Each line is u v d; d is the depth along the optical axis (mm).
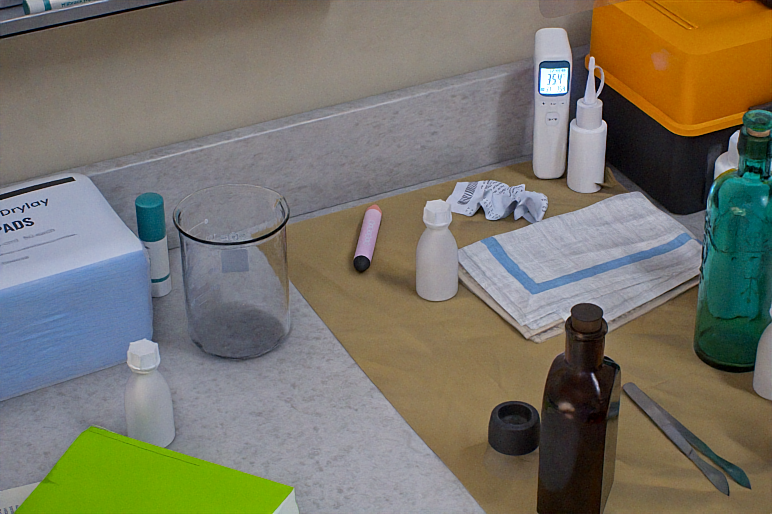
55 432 1427
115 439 1349
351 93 1693
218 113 1635
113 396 1468
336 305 1577
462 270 1608
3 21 1411
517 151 1796
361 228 1665
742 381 1475
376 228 1662
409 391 1468
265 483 1305
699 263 1603
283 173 1676
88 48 1542
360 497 1356
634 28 1670
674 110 1640
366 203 1726
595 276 1589
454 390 1469
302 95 1669
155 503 1289
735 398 1456
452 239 1577
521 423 1370
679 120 1639
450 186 1752
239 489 1300
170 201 1633
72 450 1337
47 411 1451
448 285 1571
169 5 1558
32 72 1528
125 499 1293
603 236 1645
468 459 1392
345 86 1686
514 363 1500
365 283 1606
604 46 1725
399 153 1728
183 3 1563
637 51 1673
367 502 1351
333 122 1674
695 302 1575
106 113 1581
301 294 1594
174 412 1449
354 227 1688
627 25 1679
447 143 1749
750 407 1445
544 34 1700
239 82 1630
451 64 1731
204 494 1296
